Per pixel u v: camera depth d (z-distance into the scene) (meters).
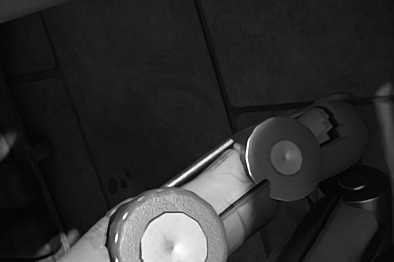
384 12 0.924
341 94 0.139
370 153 1.034
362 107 1.009
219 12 1.100
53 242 1.518
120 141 1.401
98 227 0.116
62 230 1.560
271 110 1.122
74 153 1.524
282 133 0.128
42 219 1.513
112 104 1.367
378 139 1.015
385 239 0.145
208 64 1.162
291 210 0.189
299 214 0.185
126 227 0.110
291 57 1.050
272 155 0.125
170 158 1.326
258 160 0.124
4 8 0.337
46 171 1.628
